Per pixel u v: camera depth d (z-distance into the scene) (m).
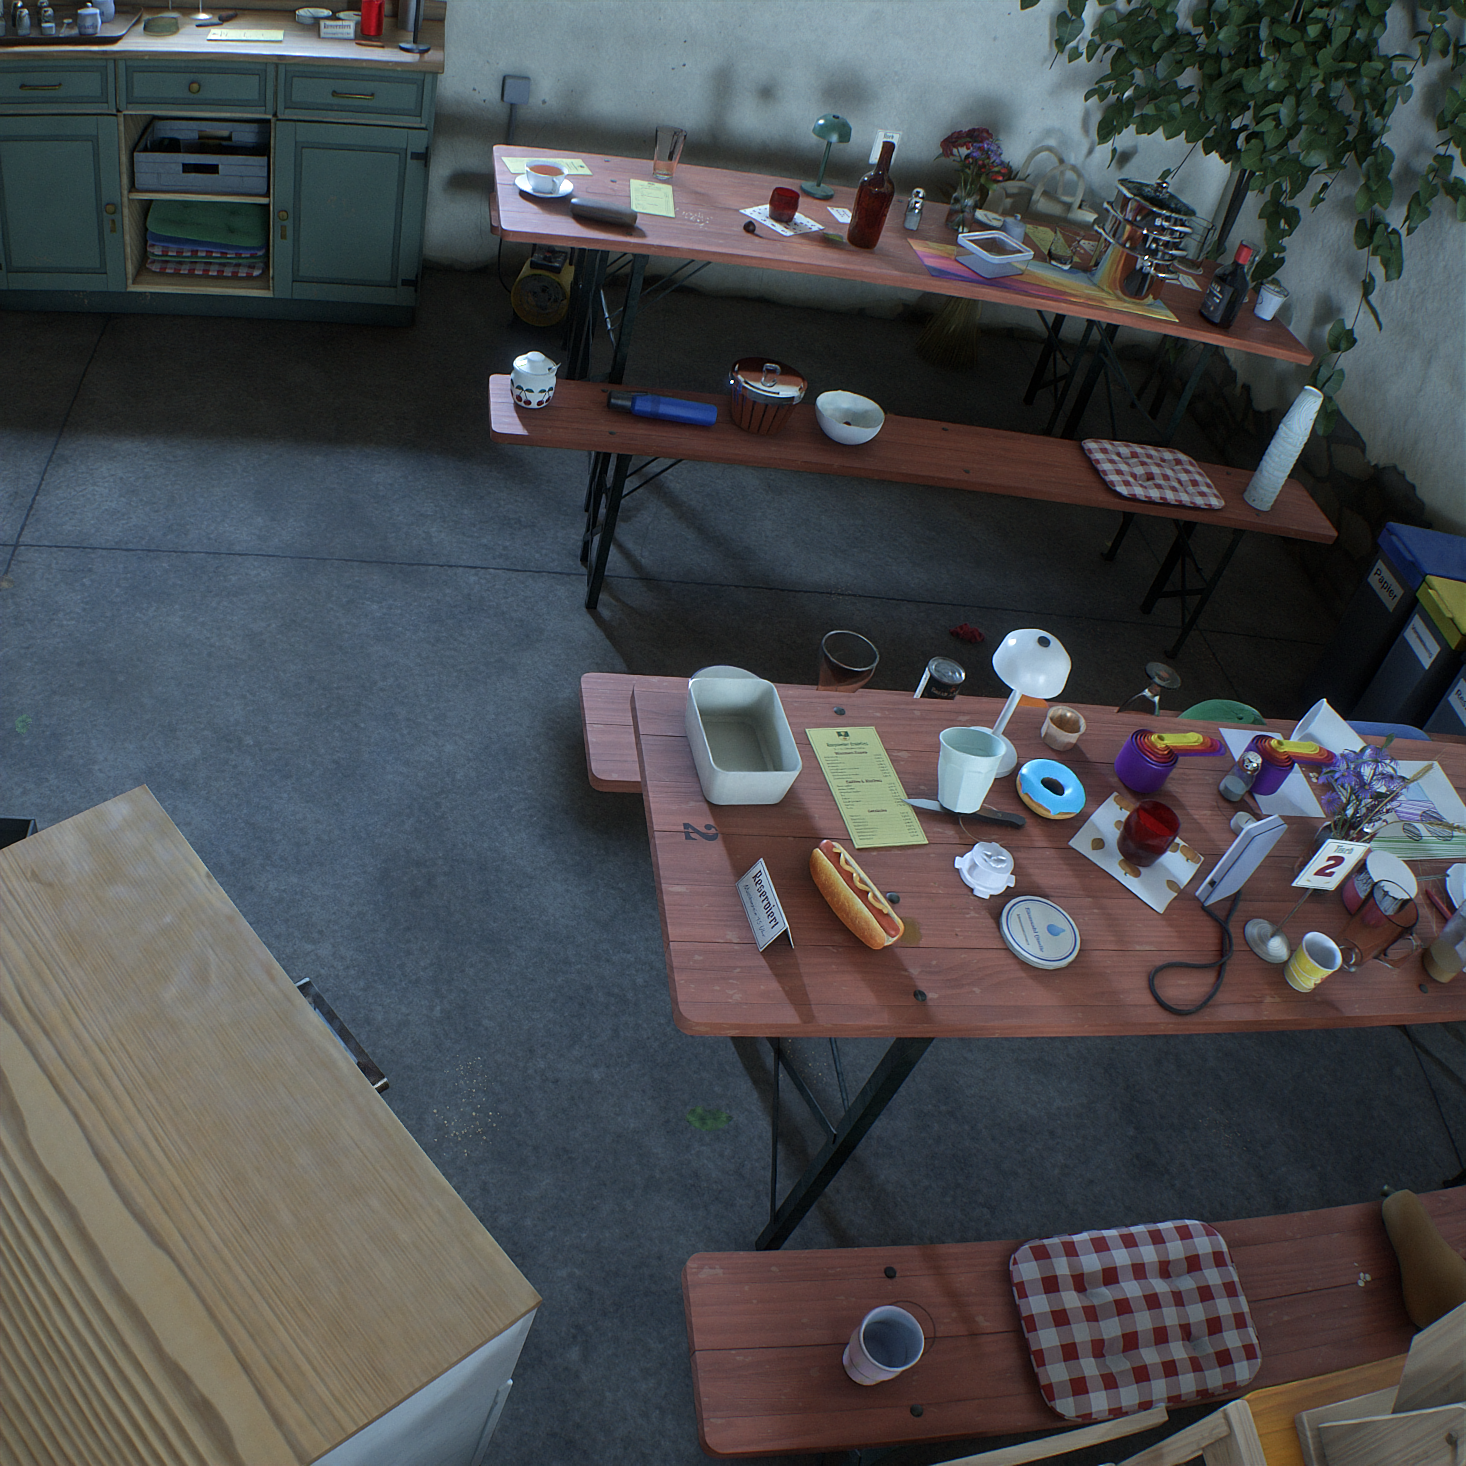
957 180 3.996
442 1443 1.351
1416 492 3.138
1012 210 3.440
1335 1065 2.379
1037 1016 1.436
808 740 1.705
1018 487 2.797
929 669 2.142
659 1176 2.084
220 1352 1.065
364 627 2.916
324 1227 1.159
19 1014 1.267
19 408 3.382
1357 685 2.989
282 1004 1.317
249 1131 1.215
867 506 3.523
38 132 3.289
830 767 1.671
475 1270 1.148
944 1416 1.381
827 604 3.187
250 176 3.520
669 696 1.730
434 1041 2.210
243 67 3.211
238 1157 1.195
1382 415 3.266
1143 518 3.715
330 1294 1.115
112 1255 1.111
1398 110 3.000
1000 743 1.610
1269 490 2.878
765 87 3.762
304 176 3.466
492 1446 1.751
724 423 2.799
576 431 2.697
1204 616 3.402
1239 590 3.527
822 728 1.721
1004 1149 2.183
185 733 2.629
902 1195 2.103
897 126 3.855
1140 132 3.214
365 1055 1.360
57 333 3.678
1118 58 3.523
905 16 3.576
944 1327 1.460
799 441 2.789
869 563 3.334
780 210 2.901
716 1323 1.440
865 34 3.625
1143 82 3.700
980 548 3.459
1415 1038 2.447
